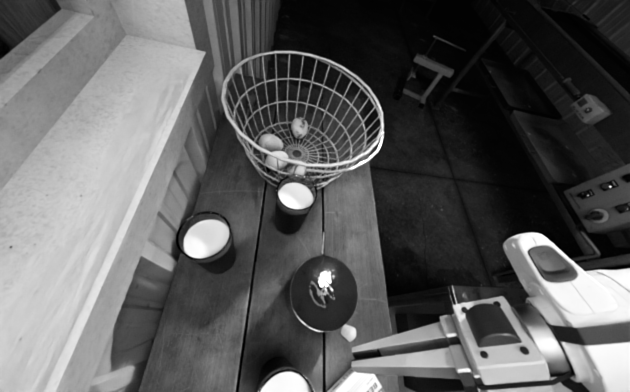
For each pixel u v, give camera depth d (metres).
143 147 0.268
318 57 0.505
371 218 0.532
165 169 0.319
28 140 0.232
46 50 0.249
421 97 2.216
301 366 0.366
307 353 0.376
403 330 0.986
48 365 0.168
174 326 0.353
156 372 0.324
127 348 0.320
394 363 0.236
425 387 0.864
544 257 0.196
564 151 1.446
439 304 1.150
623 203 0.890
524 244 0.205
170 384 0.321
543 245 0.199
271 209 0.485
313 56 0.504
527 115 1.508
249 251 0.433
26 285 0.186
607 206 0.931
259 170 0.474
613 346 0.159
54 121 0.257
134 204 0.235
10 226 0.202
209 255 0.313
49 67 0.245
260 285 0.409
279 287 0.415
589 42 1.422
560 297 0.182
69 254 0.202
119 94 0.296
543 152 1.382
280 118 0.619
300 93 0.689
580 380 0.178
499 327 0.196
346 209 0.528
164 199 0.378
